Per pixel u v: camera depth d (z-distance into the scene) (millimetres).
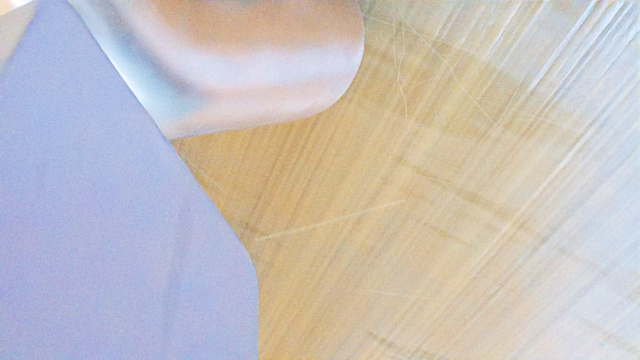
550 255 248
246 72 179
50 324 65
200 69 171
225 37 175
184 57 168
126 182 76
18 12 75
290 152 258
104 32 158
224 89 177
